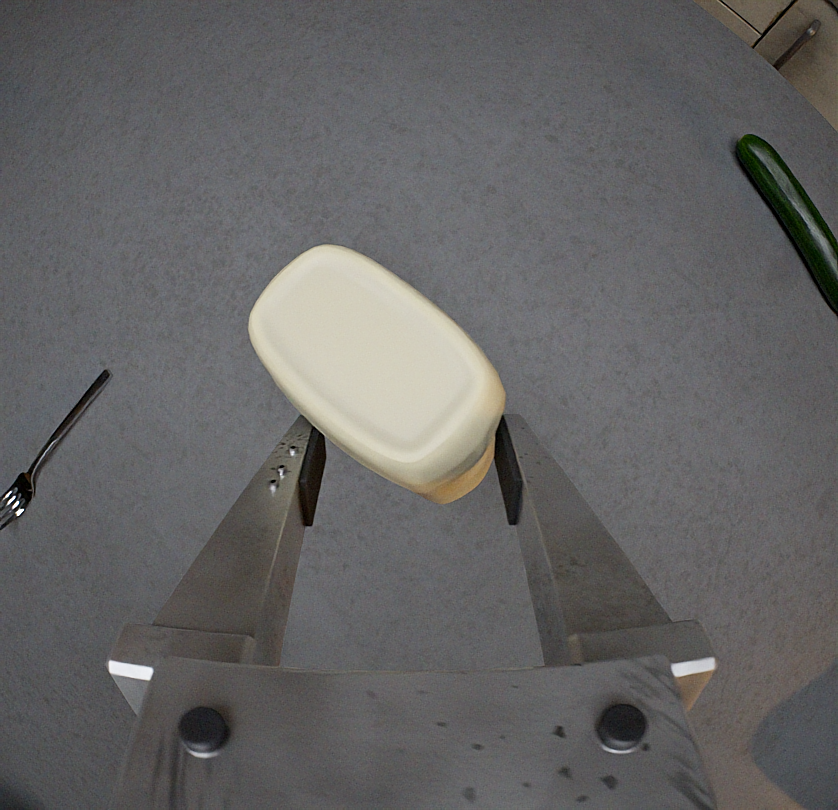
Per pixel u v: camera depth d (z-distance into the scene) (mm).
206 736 53
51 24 393
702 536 398
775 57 470
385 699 61
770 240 391
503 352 397
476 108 392
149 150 396
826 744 401
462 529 400
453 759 54
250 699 60
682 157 390
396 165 394
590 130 391
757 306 393
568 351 396
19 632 409
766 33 457
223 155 396
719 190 391
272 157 395
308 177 395
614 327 395
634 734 53
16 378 403
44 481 405
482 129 393
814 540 397
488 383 132
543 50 390
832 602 398
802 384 394
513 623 402
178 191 397
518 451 144
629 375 396
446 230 395
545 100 391
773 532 397
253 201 396
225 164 396
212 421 401
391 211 395
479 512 400
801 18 378
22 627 409
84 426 403
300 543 135
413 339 136
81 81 395
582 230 394
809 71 442
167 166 397
